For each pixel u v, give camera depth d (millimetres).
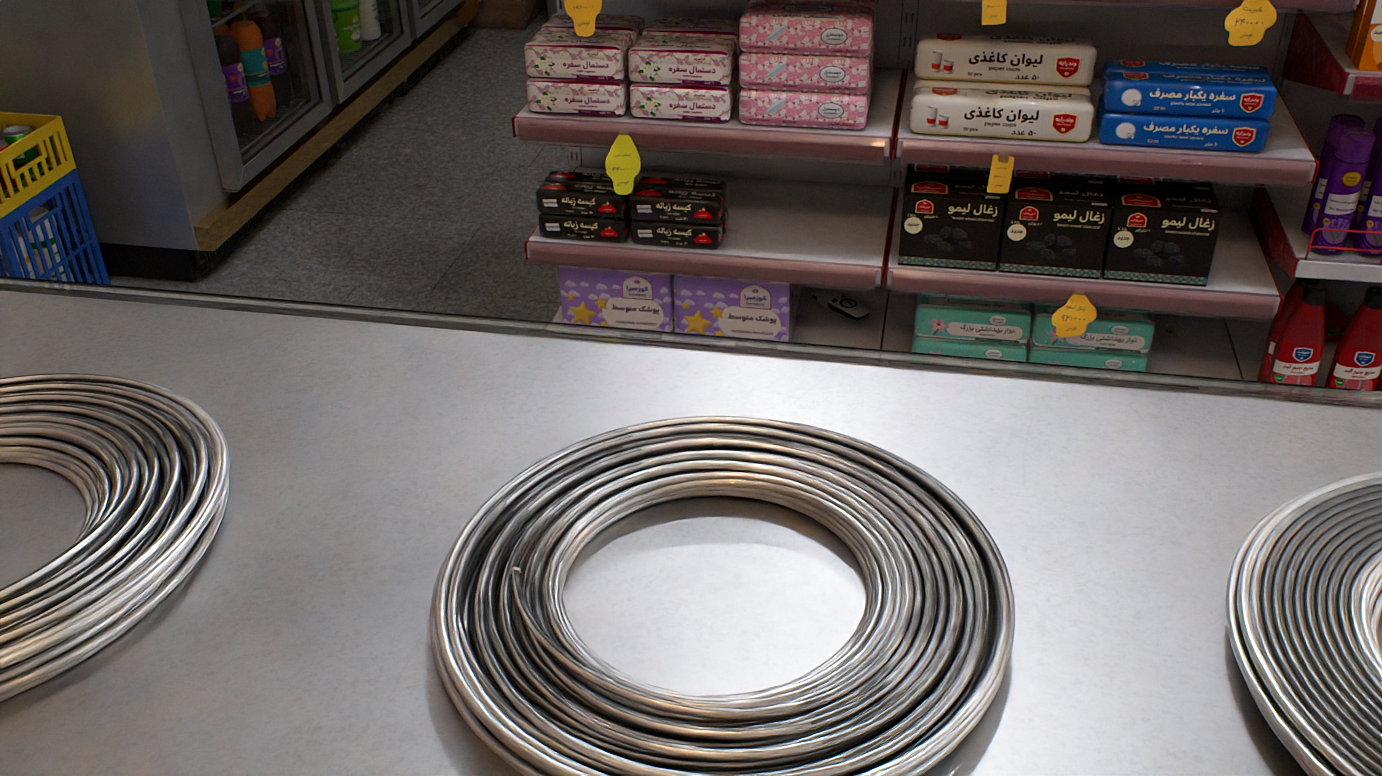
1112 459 533
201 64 3191
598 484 499
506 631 429
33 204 2976
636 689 410
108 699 431
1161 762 400
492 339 625
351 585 476
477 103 4443
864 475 500
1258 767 397
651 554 488
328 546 496
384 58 4177
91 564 465
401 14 4283
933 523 478
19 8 3019
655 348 615
